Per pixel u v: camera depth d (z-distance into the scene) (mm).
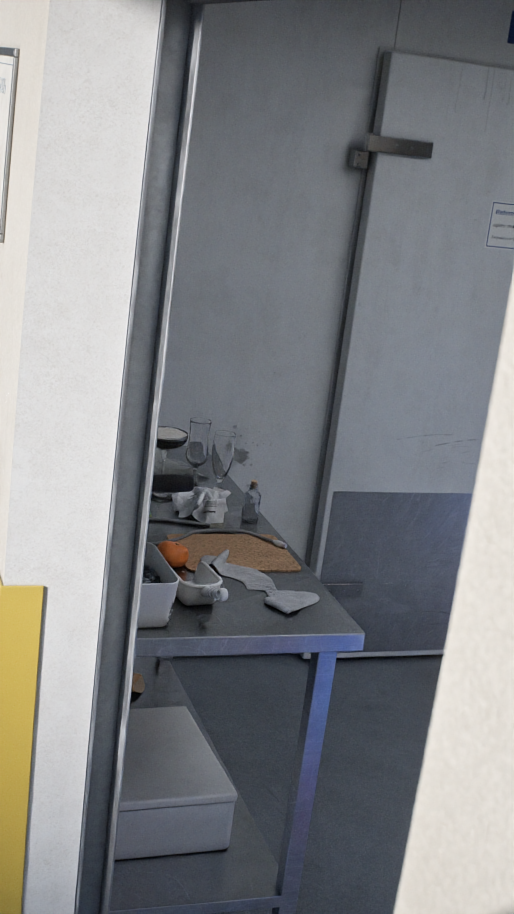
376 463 4086
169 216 1822
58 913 2079
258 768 3561
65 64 1658
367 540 4165
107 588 1981
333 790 3498
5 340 1914
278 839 3234
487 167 3879
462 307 4005
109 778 2092
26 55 1811
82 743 1991
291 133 3736
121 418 1841
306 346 3969
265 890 2646
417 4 3729
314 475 4122
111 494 1879
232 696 3957
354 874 3127
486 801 505
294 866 2620
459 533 4269
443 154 3820
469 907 515
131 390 1891
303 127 3742
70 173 1706
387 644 4321
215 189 3719
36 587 1877
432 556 4264
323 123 3757
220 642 2358
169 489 2121
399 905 577
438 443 4134
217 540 2823
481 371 4100
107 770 2086
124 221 1750
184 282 3780
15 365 1803
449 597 4340
